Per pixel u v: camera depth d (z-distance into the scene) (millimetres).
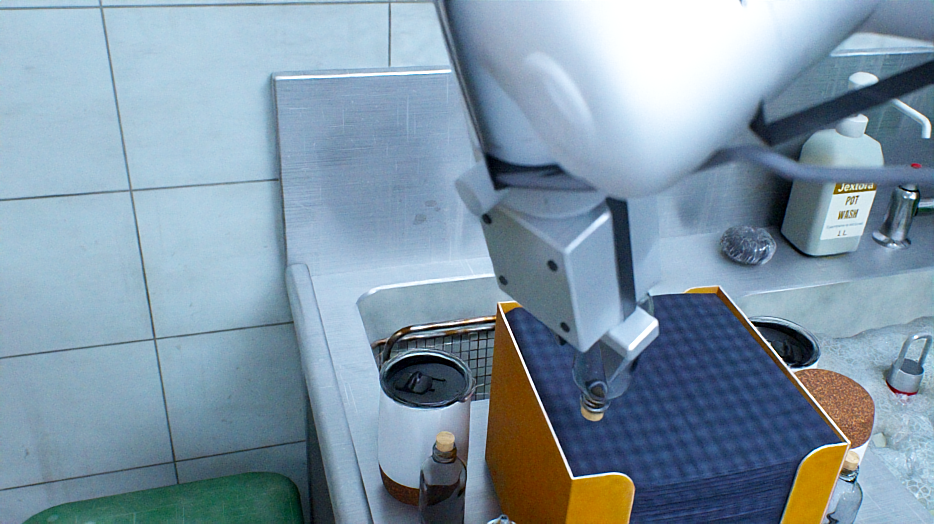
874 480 832
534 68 257
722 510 620
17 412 1075
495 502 777
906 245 1235
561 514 590
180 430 1162
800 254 1206
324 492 1201
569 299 411
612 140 246
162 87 934
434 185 1067
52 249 985
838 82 1178
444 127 1032
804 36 262
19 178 935
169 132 960
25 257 980
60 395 1081
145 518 1039
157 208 999
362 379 913
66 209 968
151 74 923
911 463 982
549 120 261
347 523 718
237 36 931
